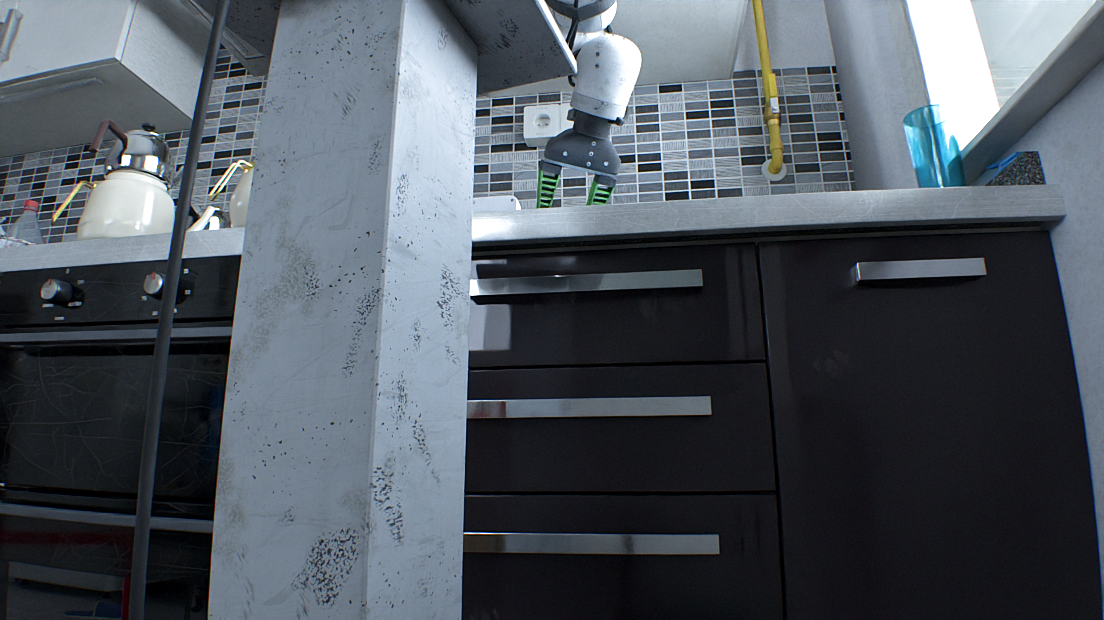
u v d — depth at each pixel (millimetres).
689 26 1283
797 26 1474
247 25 438
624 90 854
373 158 348
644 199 1417
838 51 1407
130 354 760
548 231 730
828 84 1426
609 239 734
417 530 335
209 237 793
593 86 846
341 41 380
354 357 321
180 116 1585
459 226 415
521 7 429
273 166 373
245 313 352
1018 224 702
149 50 1438
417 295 357
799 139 1402
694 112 1454
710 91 1462
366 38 373
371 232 336
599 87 844
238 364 345
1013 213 660
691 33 1305
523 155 1487
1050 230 683
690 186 1409
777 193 1377
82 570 698
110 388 752
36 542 715
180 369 744
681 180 1416
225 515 324
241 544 317
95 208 1050
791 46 1463
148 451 233
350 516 300
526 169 1477
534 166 1476
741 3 1213
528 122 1459
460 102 433
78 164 1684
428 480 351
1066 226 653
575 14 783
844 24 1350
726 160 1413
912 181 1089
